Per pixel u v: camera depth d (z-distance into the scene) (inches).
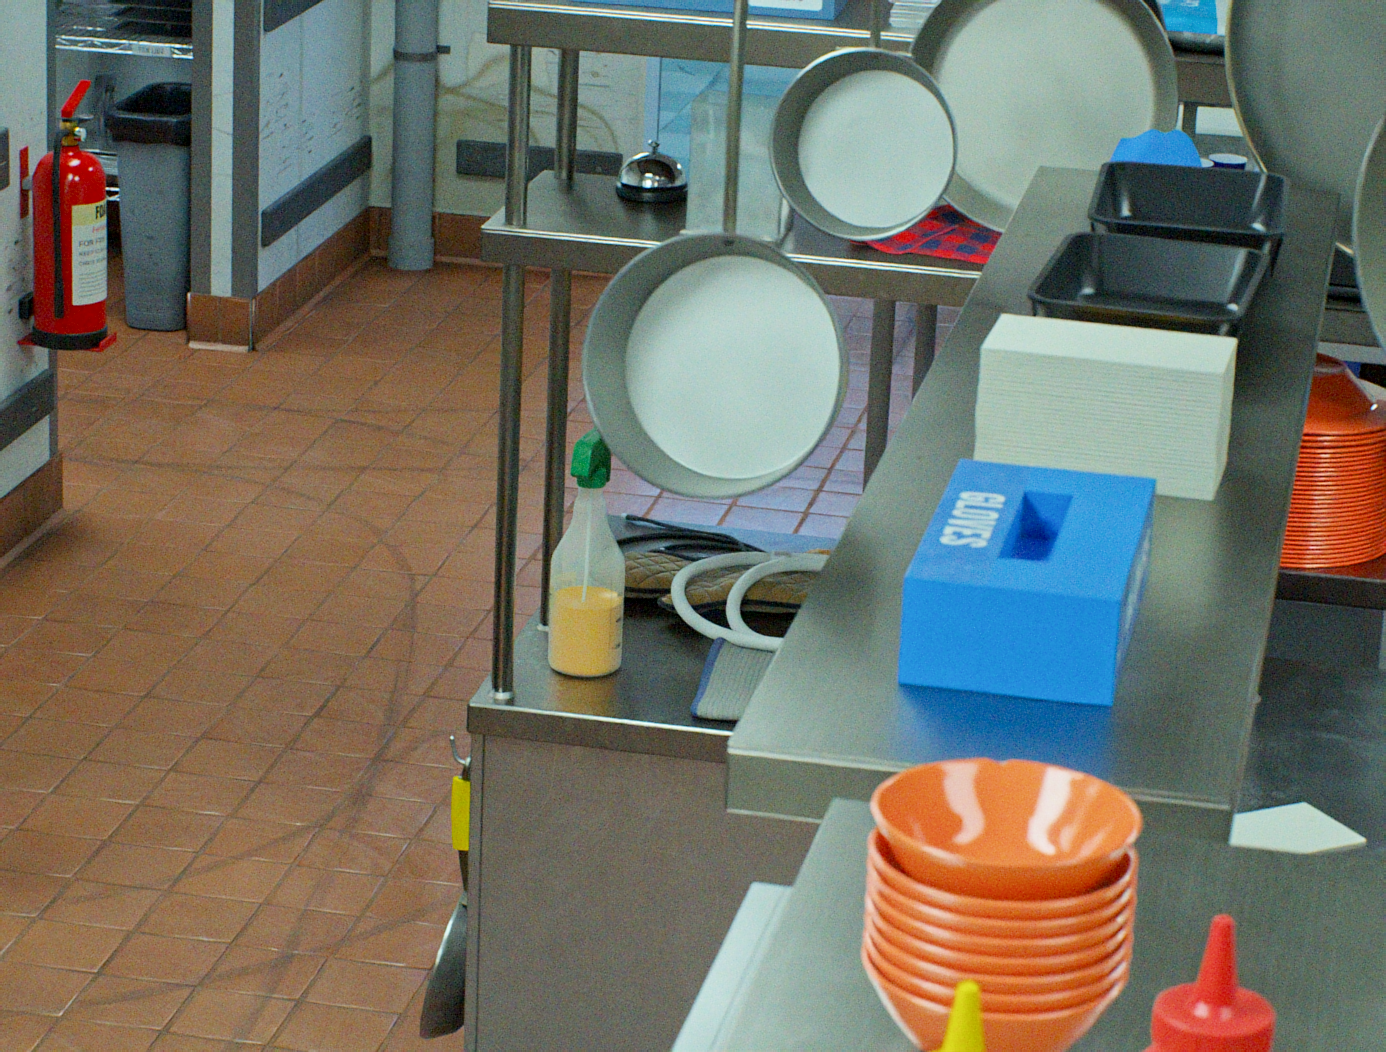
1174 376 99.39
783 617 186.23
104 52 392.05
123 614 285.98
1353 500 164.25
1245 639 89.89
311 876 241.33
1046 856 68.36
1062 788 68.67
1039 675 85.29
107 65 392.42
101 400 338.92
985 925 65.03
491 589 295.14
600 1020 177.41
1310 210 132.72
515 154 166.17
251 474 320.24
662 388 99.36
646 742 172.21
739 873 173.69
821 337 98.56
